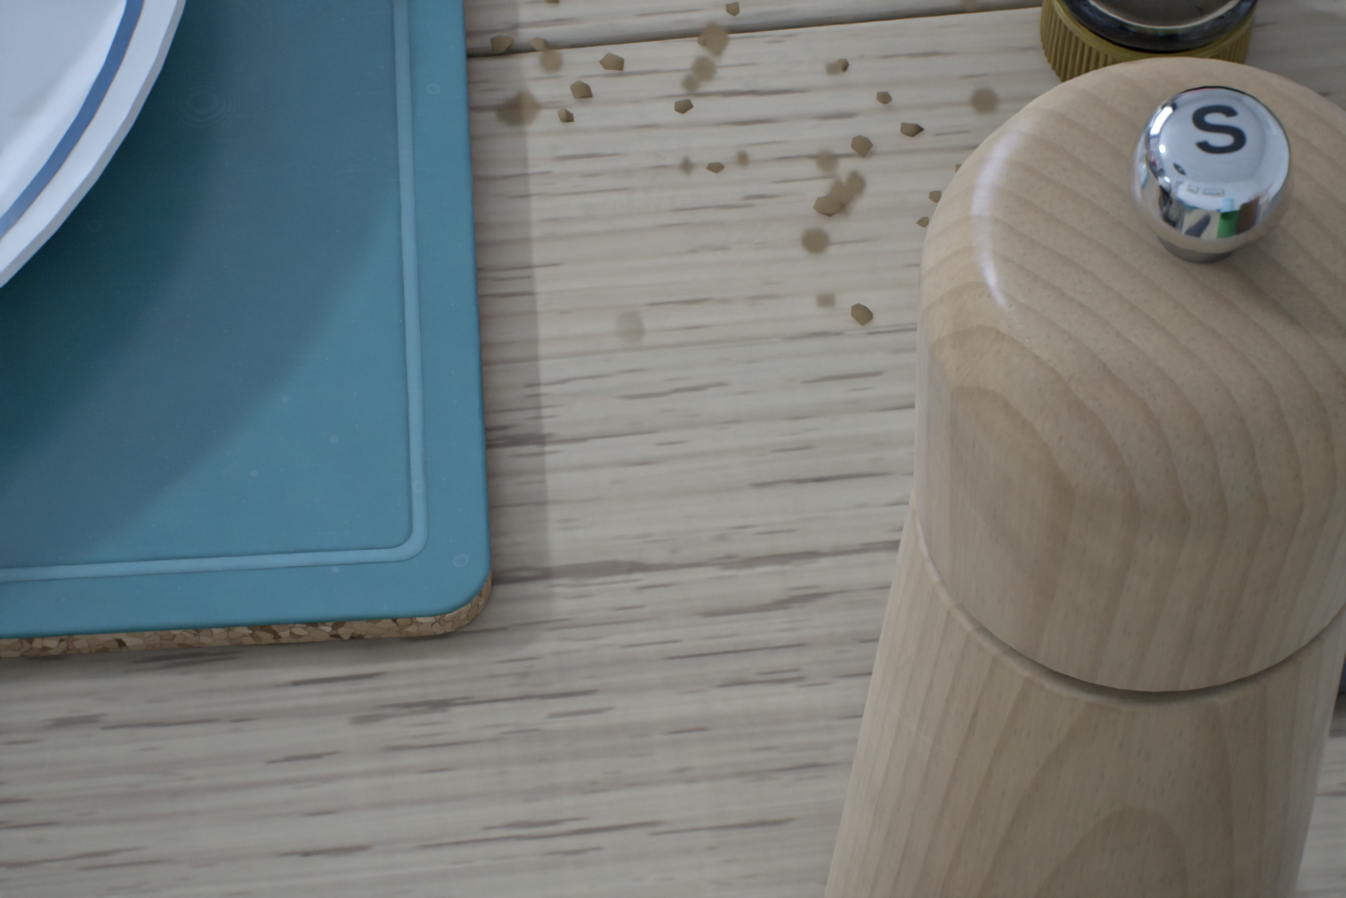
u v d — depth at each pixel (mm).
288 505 518
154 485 519
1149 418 338
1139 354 340
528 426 532
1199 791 390
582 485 527
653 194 552
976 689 386
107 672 511
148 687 510
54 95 533
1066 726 381
